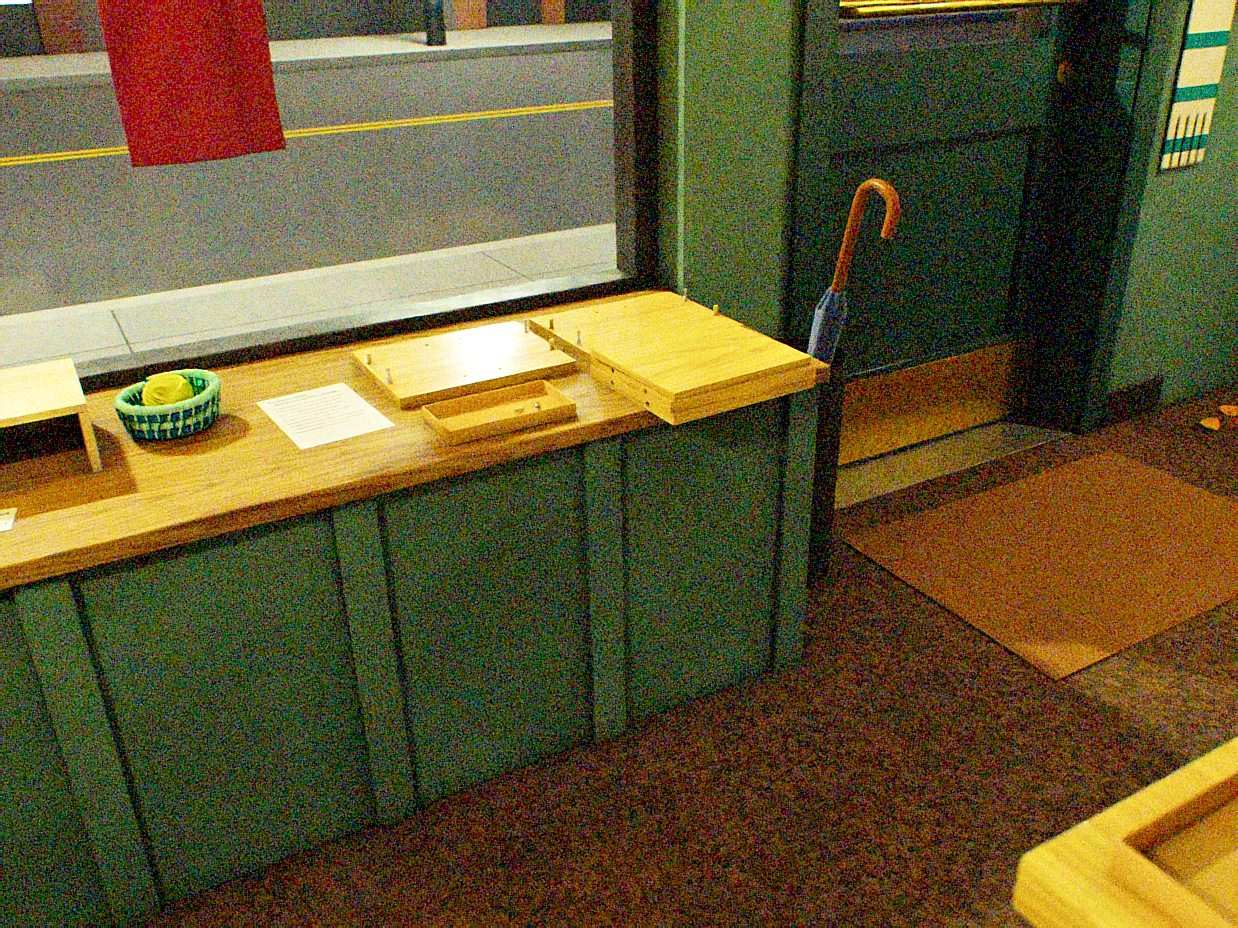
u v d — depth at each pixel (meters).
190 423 1.554
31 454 1.526
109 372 1.746
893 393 2.765
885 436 2.809
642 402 1.638
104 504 1.386
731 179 2.094
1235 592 2.236
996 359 2.915
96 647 1.368
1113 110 2.628
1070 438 2.932
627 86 2.033
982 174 2.663
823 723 1.896
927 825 1.677
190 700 1.460
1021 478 2.724
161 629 1.402
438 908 1.550
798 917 1.525
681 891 1.570
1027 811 1.700
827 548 2.299
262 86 1.535
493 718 1.738
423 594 1.583
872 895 1.557
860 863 1.611
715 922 1.519
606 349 1.731
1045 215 2.803
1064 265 2.854
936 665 2.040
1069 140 2.740
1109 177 2.679
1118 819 0.597
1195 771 0.630
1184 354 3.076
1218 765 0.634
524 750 1.797
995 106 2.576
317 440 1.550
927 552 2.400
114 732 1.423
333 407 1.659
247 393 1.718
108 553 1.306
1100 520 2.515
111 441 1.561
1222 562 2.341
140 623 1.385
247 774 1.548
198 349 1.833
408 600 1.574
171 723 1.459
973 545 2.423
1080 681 1.989
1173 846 0.575
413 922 1.528
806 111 2.104
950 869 1.598
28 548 1.288
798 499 1.883
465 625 1.642
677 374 1.628
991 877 1.583
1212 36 2.619
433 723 1.681
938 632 2.135
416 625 1.598
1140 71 2.551
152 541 1.328
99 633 1.363
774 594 1.961
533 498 1.618
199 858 1.560
